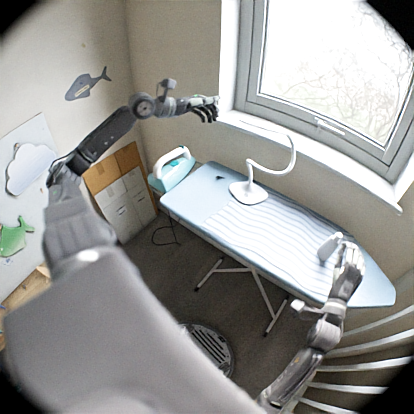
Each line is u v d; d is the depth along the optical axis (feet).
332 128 2.126
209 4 1.598
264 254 2.066
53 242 0.605
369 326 2.107
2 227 2.282
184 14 1.878
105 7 1.902
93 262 0.488
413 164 1.353
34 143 2.395
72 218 0.738
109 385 0.267
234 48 2.227
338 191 2.243
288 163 2.571
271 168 2.823
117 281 0.455
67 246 0.630
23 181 2.424
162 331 0.376
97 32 2.182
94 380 0.268
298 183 2.647
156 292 4.480
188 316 4.087
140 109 1.381
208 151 3.469
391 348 2.610
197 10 1.744
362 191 1.965
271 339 3.607
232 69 2.481
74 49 2.092
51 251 0.585
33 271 3.243
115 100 3.441
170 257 5.167
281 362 3.171
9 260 2.608
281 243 2.158
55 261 0.583
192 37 2.123
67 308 0.385
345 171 1.989
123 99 3.581
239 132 2.800
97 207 4.464
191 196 2.675
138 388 0.273
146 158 5.034
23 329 0.308
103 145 1.456
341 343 4.230
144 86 3.384
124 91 3.483
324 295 1.676
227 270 4.228
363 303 1.516
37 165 2.563
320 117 2.253
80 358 0.300
